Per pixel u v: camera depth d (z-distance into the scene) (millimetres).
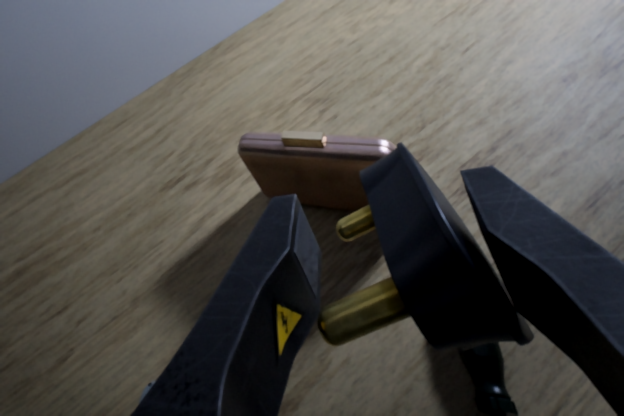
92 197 652
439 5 698
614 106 426
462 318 81
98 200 640
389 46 661
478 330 80
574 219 357
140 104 836
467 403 291
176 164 635
